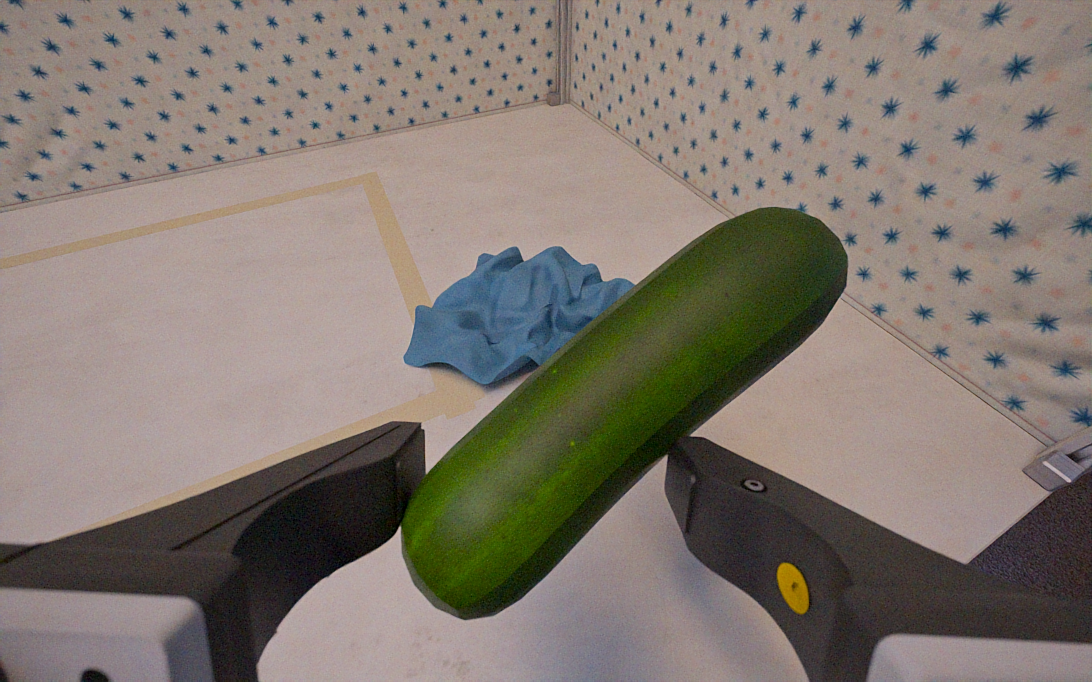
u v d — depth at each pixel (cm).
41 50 45.9
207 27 50.4
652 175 58.0
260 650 7.0
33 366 36.5
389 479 9.3
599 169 59.3
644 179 57.3
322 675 22.3
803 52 36.7
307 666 22.6
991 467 29.6
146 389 34.8
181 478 29.7
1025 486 28.7
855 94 34.2
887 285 37.0
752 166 45.4
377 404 33.6
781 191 43.3
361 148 64.5
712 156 50.0
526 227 49.9
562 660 22.7
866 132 34.4
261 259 46.3
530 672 22.3
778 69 39.2
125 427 32.4
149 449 31.2
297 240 48.6
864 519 7.6
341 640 23.3
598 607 24.3
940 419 32.2
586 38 64.8
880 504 28.0
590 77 67.4
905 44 30.2
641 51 54.8
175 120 54.8
